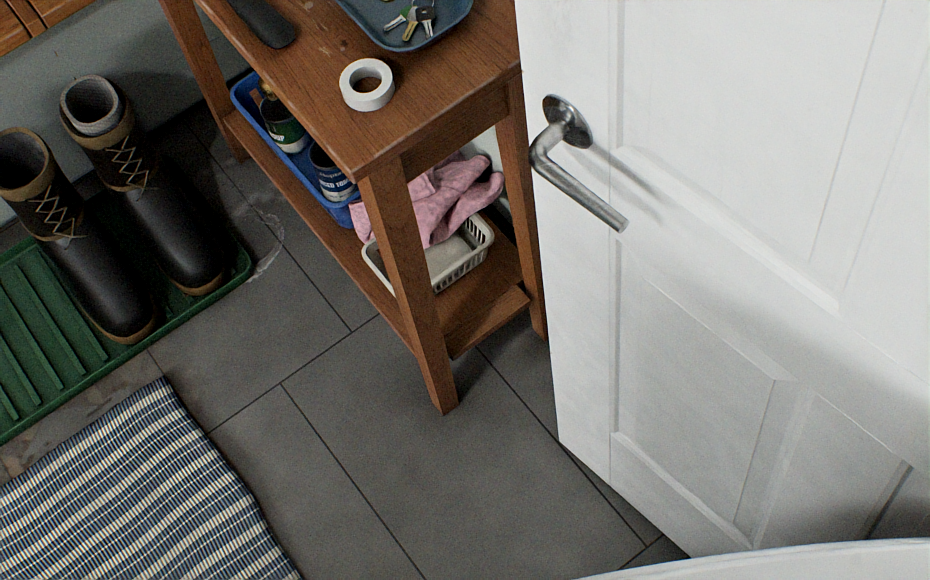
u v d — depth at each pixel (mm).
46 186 2004
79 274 2107
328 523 1980
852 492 1251
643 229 1191
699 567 917
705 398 1384
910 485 1158
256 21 1442
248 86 2099
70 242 2107
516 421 2030
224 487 2013
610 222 1092
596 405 1705
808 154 895
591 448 1878
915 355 972
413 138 1358
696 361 1329
